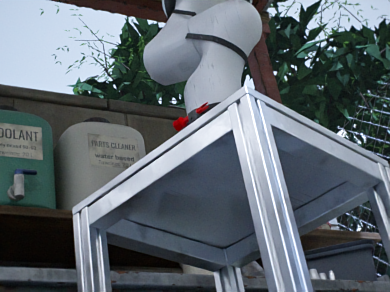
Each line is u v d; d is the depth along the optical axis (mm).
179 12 1477
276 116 1060
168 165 1106
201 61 1360
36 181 1863
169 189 1222
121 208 1174
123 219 1282
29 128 1944
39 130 1954
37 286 1385
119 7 2945
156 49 1436
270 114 1049
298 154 1114
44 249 1957
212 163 1172
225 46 1361
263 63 3071
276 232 910
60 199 1994
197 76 1345
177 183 1209
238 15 1374
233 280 1420
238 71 1372
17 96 2391
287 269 880
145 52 1455
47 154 1943
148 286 1468
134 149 2051
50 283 1385
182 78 1453
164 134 2570
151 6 2987
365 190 1254
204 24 1394
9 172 1842
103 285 1167
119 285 1442
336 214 1312
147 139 2525
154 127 2570
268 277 897
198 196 1257
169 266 2173
